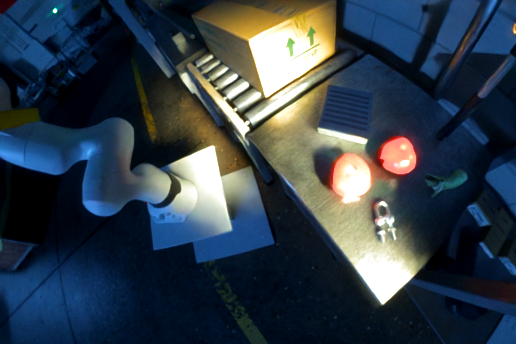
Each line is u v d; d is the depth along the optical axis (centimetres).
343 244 32.6
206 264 96.8
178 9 121.3
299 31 39.2
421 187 31.7
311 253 86.1
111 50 332.1
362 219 33.4
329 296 74.8
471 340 26.9
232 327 78.7
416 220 29.7
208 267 95.8
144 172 46.6
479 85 36.8
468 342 27.1
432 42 44.9
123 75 230.7
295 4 38.4
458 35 34.3
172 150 136.6
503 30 20.6
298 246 89.3
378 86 44.2
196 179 69.9
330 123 40.4
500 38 22.6
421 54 52.4
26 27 392.4
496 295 11.8
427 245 26.9
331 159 40.1
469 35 21.5
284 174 41.7
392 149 31.9
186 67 77.7
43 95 540.7
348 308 69.6
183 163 74.6
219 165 120.2
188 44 81.2
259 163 80.1
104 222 128.8
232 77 60.8
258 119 51.1
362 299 69.5
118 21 476.1
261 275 87.7
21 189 150.8
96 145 34.2
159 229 65.5
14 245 117.3
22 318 110.7
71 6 345.6
